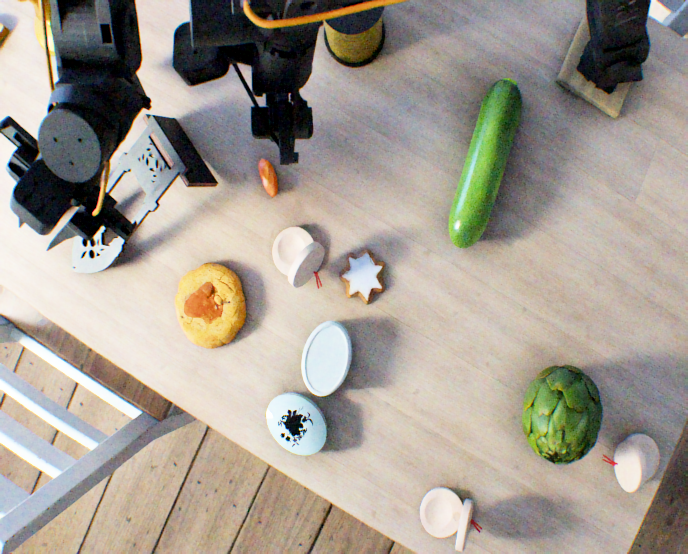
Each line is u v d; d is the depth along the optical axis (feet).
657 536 4.967
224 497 5.104
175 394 2.671
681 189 2.625
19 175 2.037
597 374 2.612
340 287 2.662
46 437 5.173
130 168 2.525
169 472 5.127
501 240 2.645
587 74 2.567
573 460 2.351
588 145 2.646
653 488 2.586
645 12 1.863
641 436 2.565
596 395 2.368
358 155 2.678
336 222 2.671
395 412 2.636
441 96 2.674
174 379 2.673
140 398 3.650
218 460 5.116
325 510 5.073
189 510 5.110
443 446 2.625
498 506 2.608
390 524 2.621
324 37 2.691
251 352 2.665
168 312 2.683
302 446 2.544
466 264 2.647
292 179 2.684
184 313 2.613
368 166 2.675
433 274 2.650
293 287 2.668
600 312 2.620
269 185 2.635
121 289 2.694
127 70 1.864
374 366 2.646
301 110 2.029
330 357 2.542
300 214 2.678
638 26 1.970
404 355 2.643
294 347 2.660
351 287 2.628
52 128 1.720
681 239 2.618
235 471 5.108
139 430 3.456
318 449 2.558
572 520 2.595
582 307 2.624
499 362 2.628
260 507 5.089
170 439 5.135
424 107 2.675
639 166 2.635
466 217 2.497
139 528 5.120
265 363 2.662
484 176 2.494
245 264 2.679
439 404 2.631
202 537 5.098
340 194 2.675
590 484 2.597
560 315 2.626
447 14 2.686
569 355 2.619
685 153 2.630
